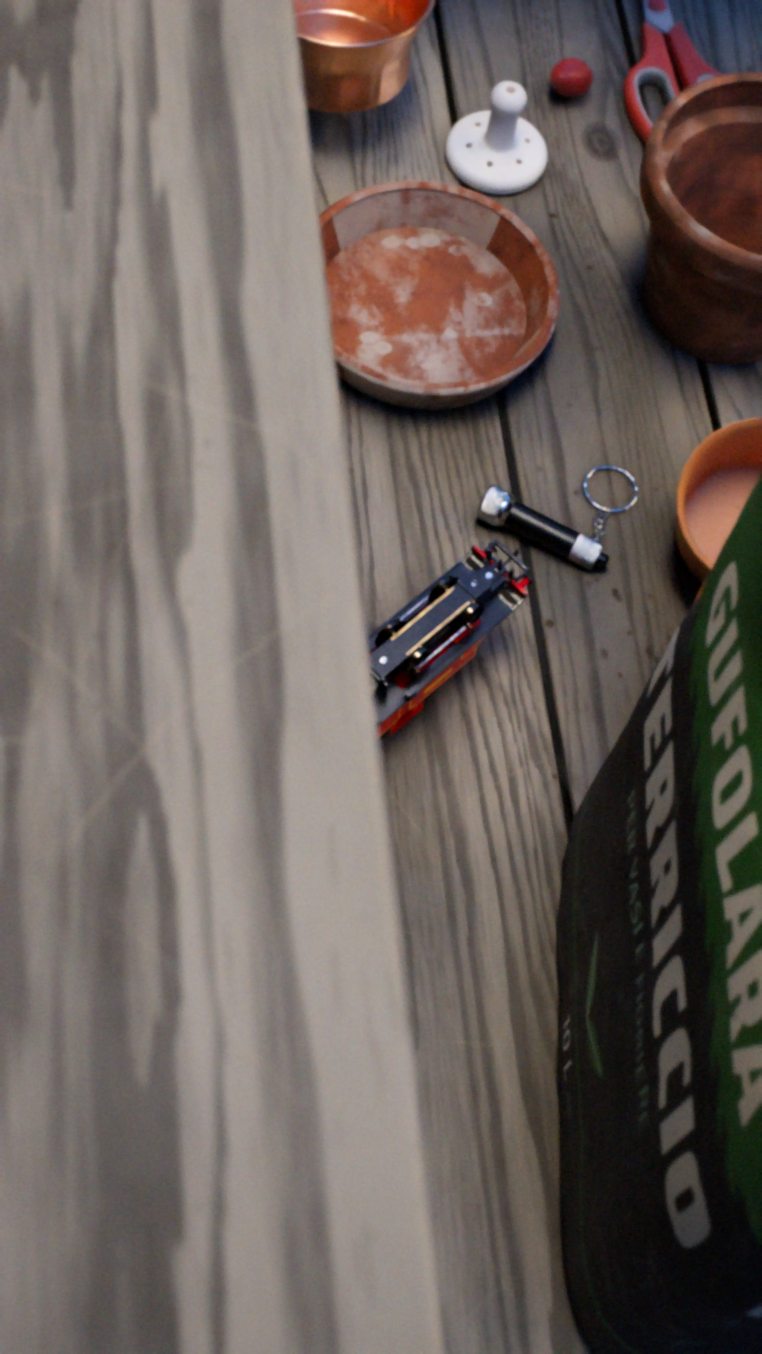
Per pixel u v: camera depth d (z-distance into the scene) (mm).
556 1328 712
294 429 400
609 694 847
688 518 886
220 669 370
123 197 426
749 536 536
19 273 412
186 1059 332
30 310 408
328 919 348
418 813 809
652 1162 585
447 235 959
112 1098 328
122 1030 334
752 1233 502
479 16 1047
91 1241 316
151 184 429
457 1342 705
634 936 637
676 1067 566
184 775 359
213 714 366
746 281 854
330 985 342
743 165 936
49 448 391
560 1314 714
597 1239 660
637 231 983
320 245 426
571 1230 704
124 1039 333
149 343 407
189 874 349
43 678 365
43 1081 328
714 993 526
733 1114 502
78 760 358
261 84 447
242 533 386
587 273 965
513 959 781
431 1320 315
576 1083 716
